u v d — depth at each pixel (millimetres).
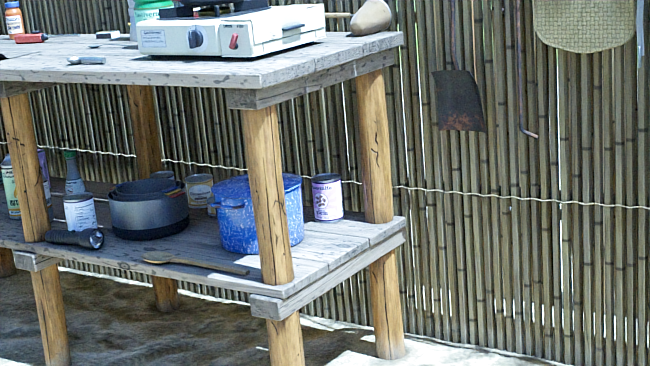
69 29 3038
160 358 2586
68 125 3164
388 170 2352
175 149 2916
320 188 2397
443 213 2448
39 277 2494
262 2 2226
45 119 3228
